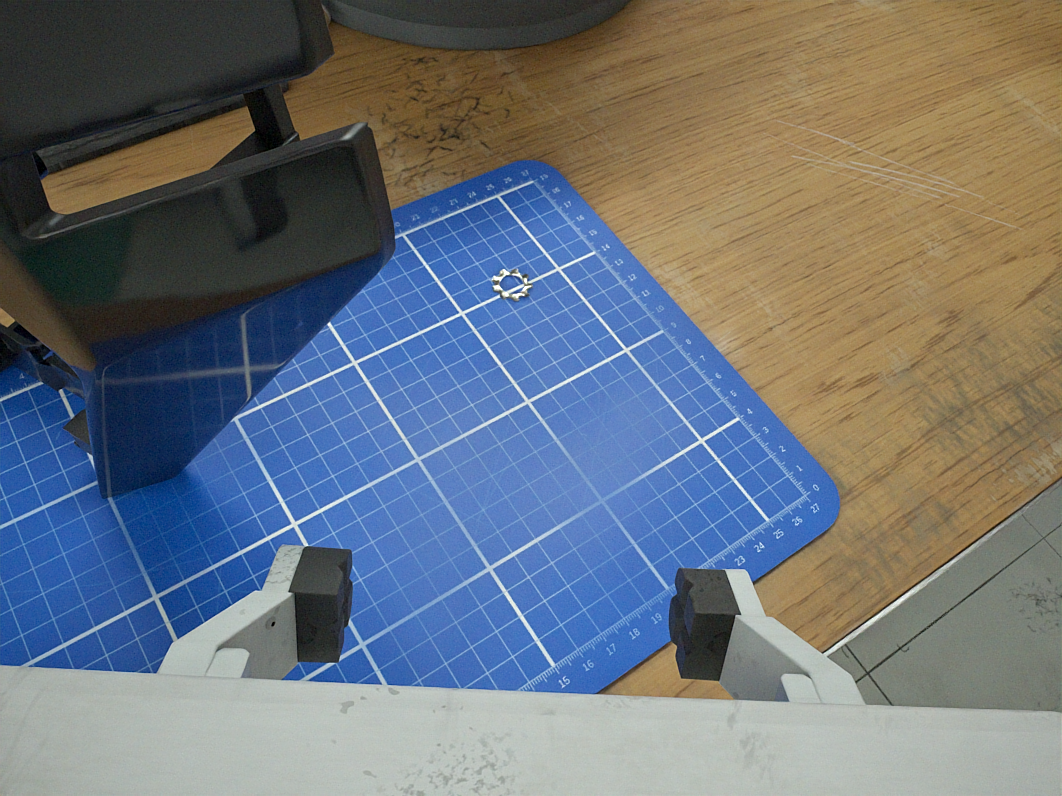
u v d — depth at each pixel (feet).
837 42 1.617
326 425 1.048
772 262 1.292
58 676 0.415
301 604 0.534
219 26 0.425
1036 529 4.326
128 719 0.393
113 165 1.243
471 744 0.399
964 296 1.302
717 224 1.321
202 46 0.431
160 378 0.664
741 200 1.356
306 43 0.445
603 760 0.397
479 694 0.431
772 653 0.523
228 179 0.500
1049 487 1.137
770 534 1.039
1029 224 1.407
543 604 0.960
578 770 0.391
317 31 0.448
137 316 0.569
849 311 1.258
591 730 0.413
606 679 0.923
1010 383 1.221
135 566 0.928
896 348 1.230
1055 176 1.482
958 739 0.427
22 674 0.414
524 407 1.094
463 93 1.414
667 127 1.428
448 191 1.280
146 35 0.419
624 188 1.339
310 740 0.392
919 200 1.406
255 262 0.561
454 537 0.990
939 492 1.109
